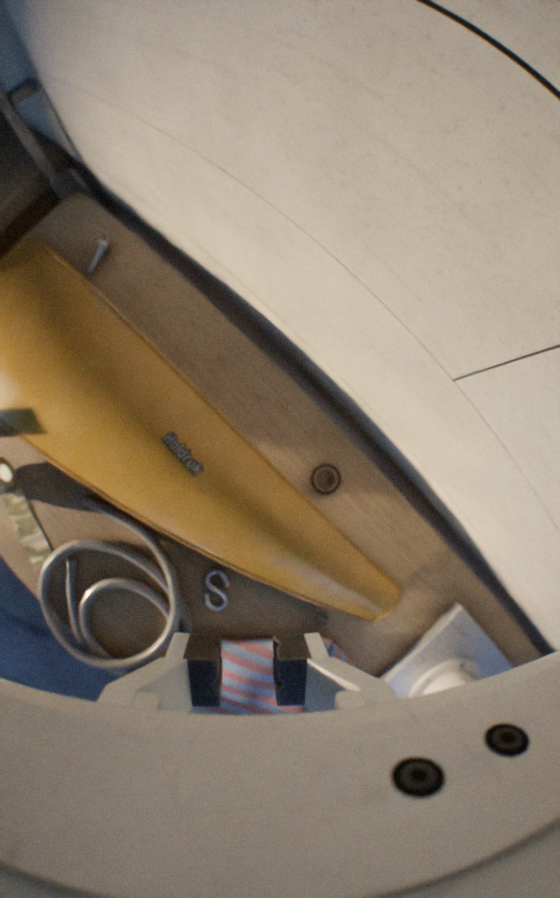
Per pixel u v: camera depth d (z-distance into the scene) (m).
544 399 0.132
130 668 0.346
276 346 0.403
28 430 0.306
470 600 0.413
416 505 0.479
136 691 0.061
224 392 0.374
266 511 0.328
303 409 0.384
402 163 0.093
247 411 0.377
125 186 0.294
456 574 0.409
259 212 0.187
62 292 0.311
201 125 0.138
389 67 0.059
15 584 1.118
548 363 0.115
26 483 0.346
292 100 0.093
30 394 0.297
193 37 0.077
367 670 0.396
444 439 0.252
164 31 0.077
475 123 0.061
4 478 0.331
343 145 0.102
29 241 0.333
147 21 0.072
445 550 0.406
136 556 0.352
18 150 0.291
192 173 0.193
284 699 0.083
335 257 0.176
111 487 0.315
